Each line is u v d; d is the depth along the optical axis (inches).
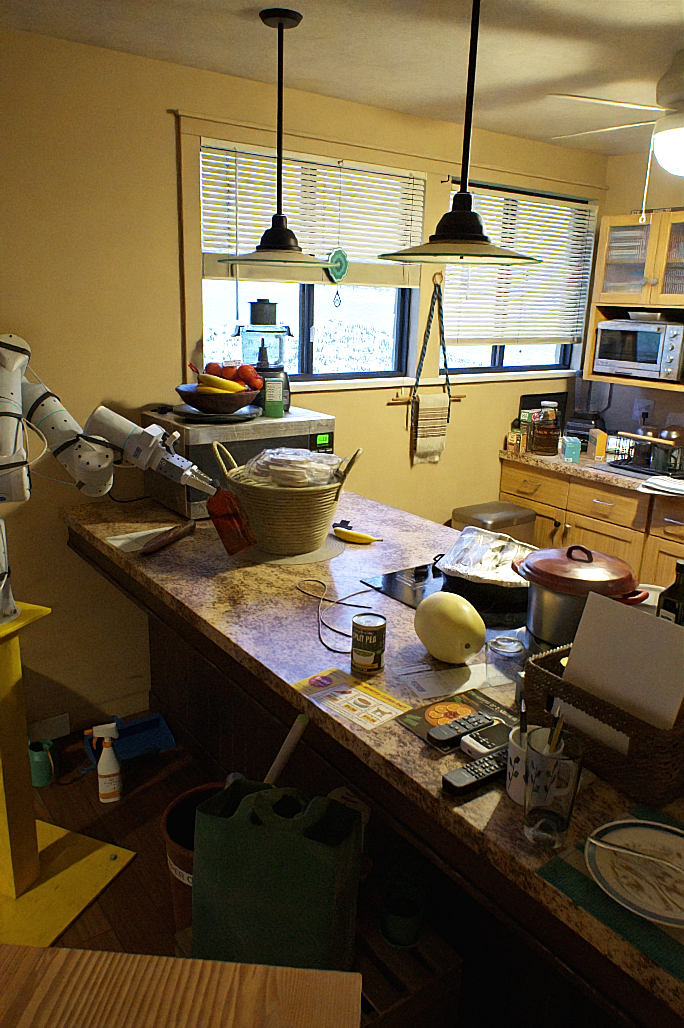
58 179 99.03
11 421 77.45
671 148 93.41
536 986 61.59
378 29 88.25
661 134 94.67
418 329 139.94
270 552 91.79
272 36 91.85
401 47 94.34
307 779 87.26
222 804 62.78
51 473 107.52
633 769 48.27
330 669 64.38
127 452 80.76
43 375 103.73
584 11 80.75
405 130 128.69
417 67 102.32
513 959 63.36
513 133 140.71
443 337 142.87
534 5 79.57
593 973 41.35
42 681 114.09
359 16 84.34
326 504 90.17
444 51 95.32
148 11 84.93
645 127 132.53
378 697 60.14
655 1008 38.35
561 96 87.73
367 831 69.80
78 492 110.45
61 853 92.74
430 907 71.66
